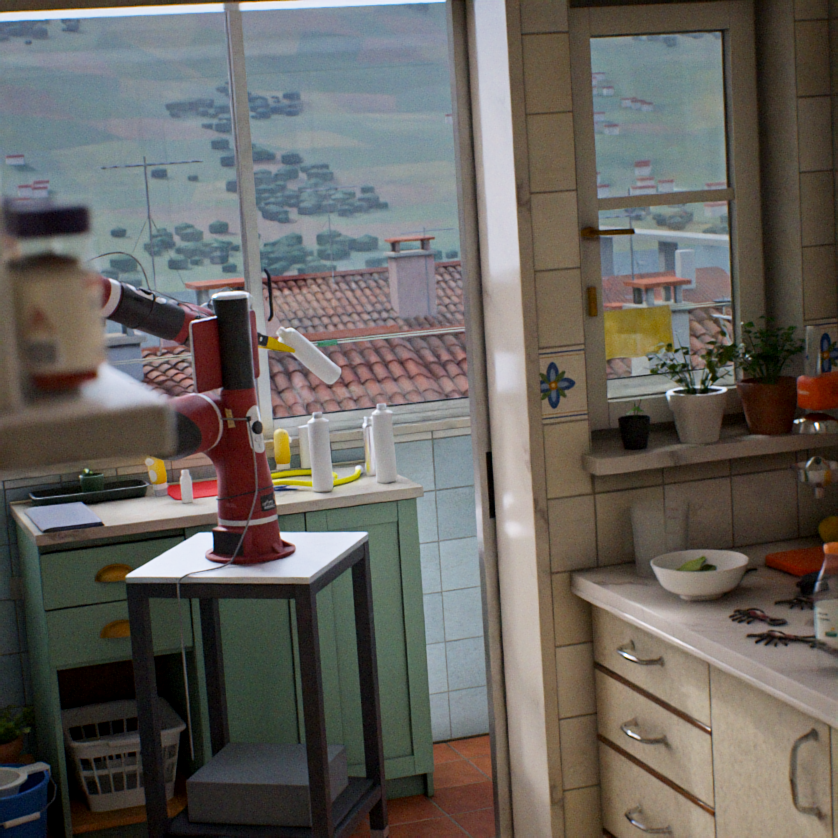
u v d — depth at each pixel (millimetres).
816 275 3938
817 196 3915
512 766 4068
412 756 5168
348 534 4654
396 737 5154
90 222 1035
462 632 5643
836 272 3953
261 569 4343
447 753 5567
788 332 3893
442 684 5644
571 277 3763
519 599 3920
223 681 4821
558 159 3722
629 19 3853
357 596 4660
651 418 3983
